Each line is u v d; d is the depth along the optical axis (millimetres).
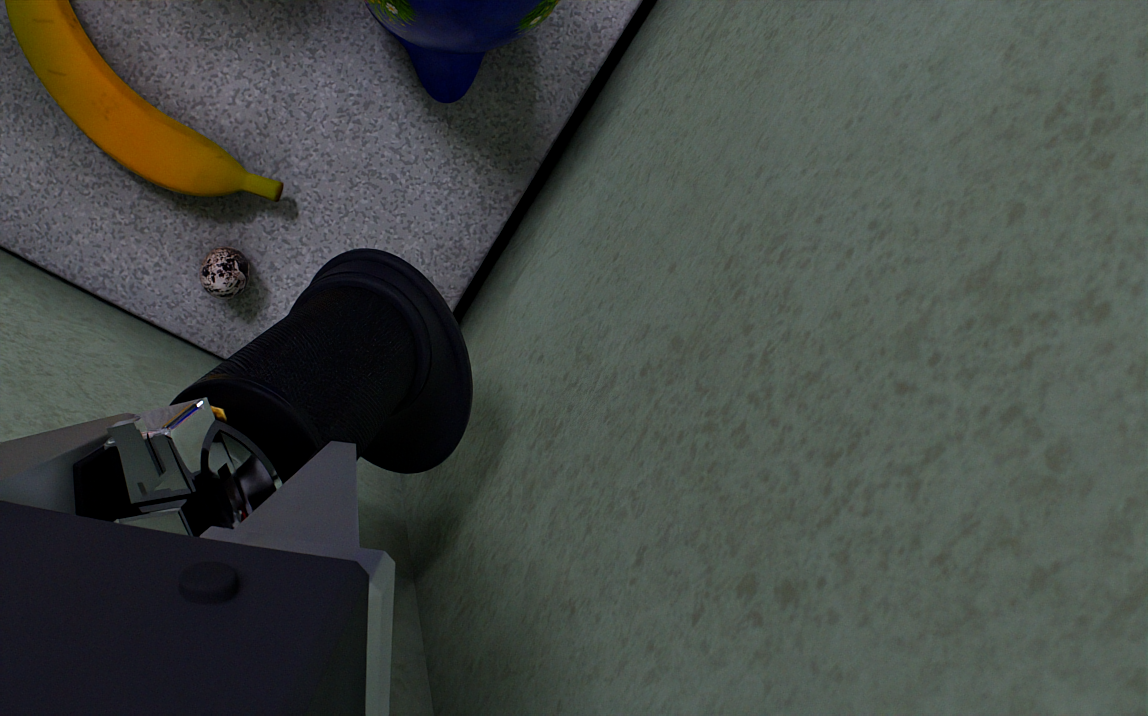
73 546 80
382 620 99
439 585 328
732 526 194
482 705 254
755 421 204
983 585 128
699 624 187
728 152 282
